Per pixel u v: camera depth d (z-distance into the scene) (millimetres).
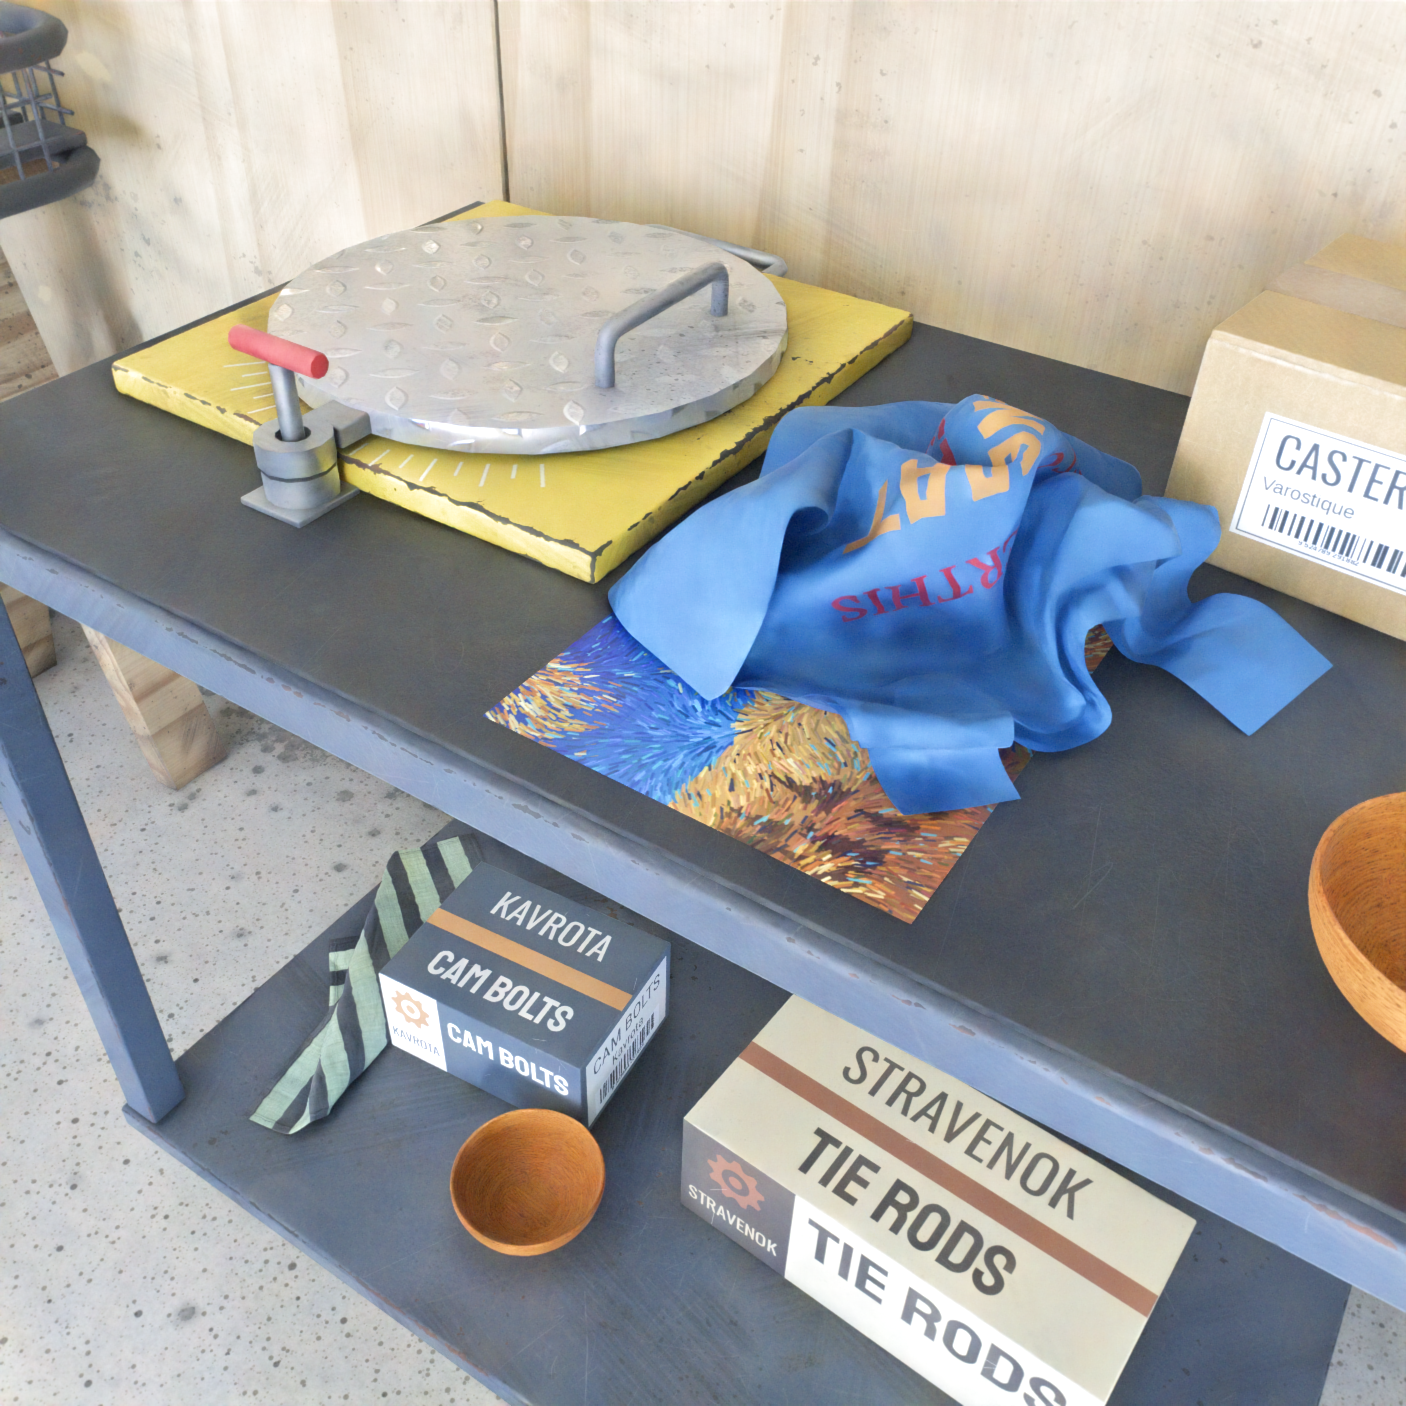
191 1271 1191
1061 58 854
